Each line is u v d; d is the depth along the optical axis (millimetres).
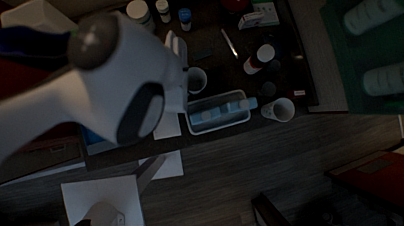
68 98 176
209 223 1418
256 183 1445
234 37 529
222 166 1432
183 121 517
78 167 1367
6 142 131
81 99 172
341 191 1488
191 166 1419
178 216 1405
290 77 537
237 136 1443
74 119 195
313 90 480
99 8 454
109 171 1382
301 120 1476
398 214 868
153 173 1038
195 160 1421
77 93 174
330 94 429
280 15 525
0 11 302
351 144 1501
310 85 482
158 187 1401
